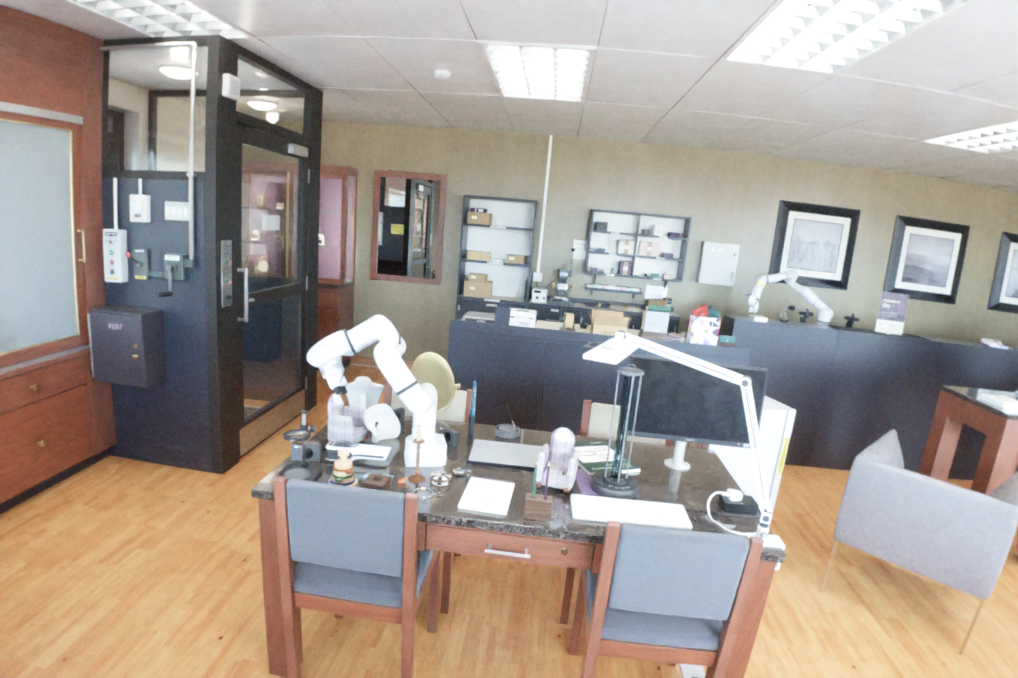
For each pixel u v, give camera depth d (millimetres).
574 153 5344
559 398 3761
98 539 2498
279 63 3345
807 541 3065
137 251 3033
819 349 3975
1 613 1901
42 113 2498
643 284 5541
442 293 5770
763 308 5468
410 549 1580
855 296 5344
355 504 1554
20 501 2682
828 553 2943
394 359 1788
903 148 3981
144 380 3017
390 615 1676
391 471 1879
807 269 5314
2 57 2193
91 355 3019
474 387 2162
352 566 1621
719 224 5344
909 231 5125
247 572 2420
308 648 2017
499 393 3797
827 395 4039
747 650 1638
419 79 3585
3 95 2251
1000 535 1987
